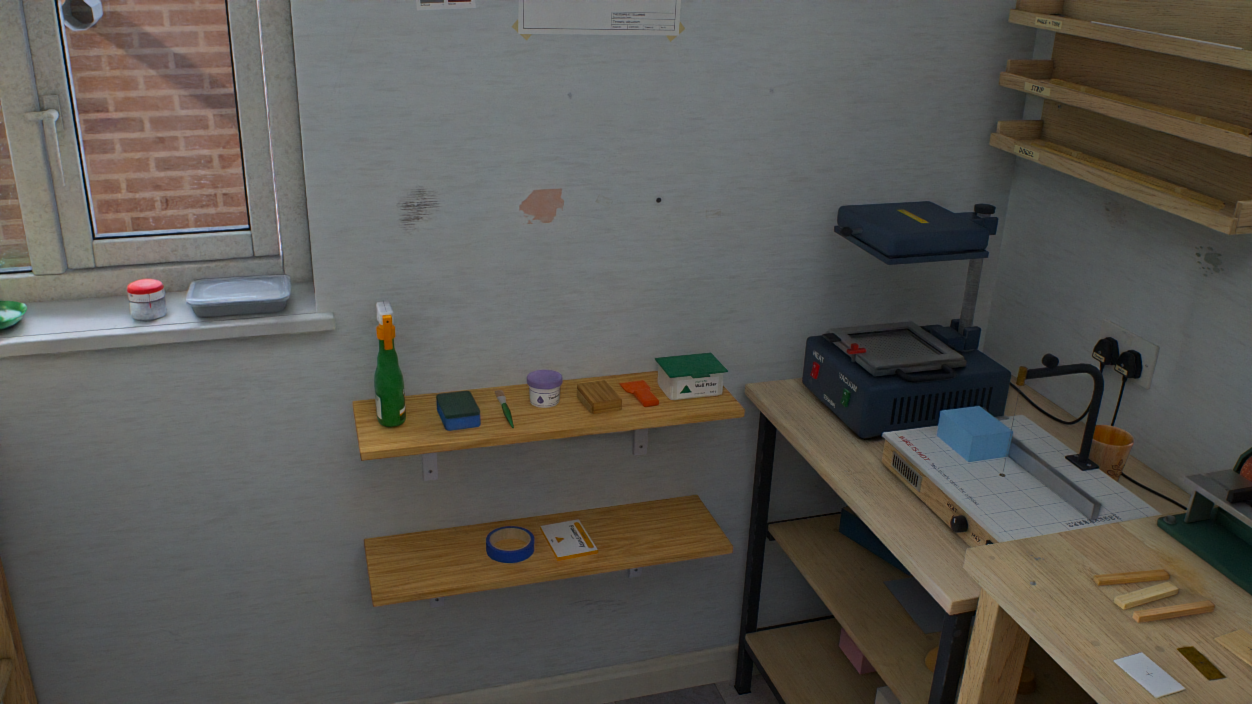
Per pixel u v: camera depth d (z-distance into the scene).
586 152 1.959
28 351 1.780
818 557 2.214
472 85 1.852
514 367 2.087
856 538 2.264
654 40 1.914
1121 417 2.002
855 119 2.091
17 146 1.831
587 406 2.003
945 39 2.080
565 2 1.842
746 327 2.205
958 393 2.012
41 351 1.787
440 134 1.870
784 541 2.266
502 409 1.998
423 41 1.800
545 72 1.880
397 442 1.868
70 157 1.875
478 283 1.998
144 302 1.859
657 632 2.455
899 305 2.295
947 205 2.231
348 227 1.886
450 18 1.798
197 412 1.937
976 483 1.735
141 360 1.870
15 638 1.908
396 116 1.835
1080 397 2.108
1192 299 1.811
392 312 1.831
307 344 1.948
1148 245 1.898
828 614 2.590
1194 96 1.750
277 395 1.969
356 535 2.130
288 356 1.946
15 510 1.908
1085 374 2.088
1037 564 1.464
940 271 2.291
